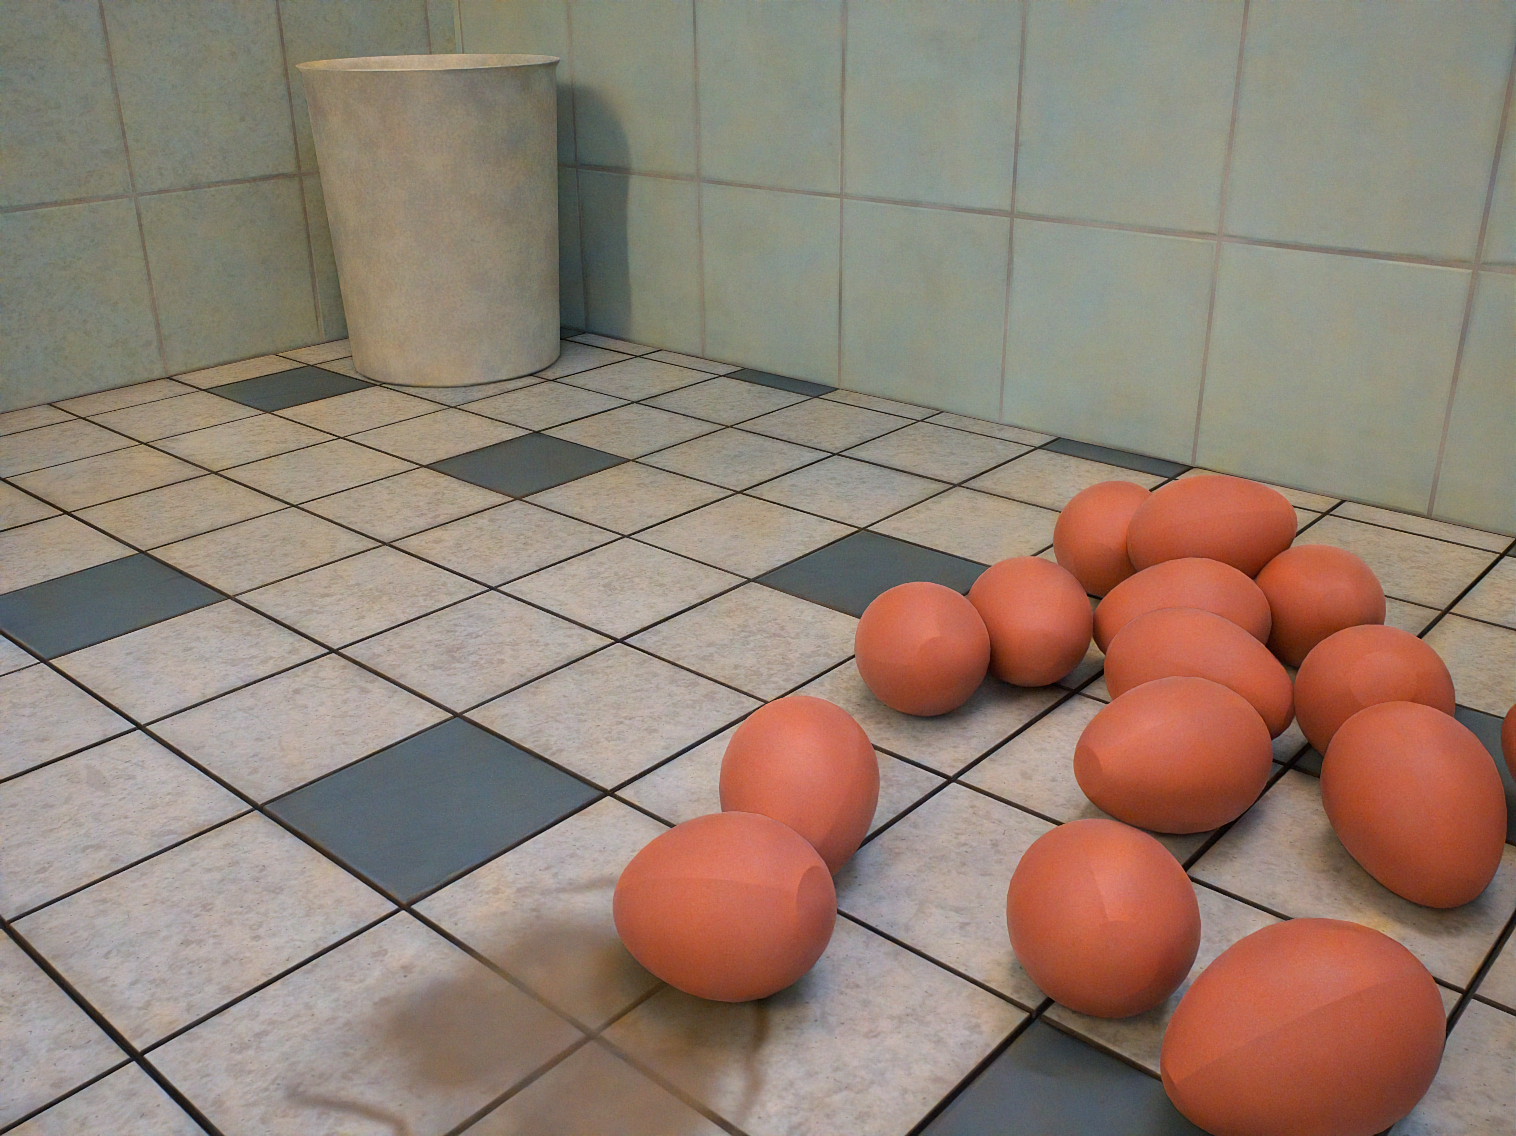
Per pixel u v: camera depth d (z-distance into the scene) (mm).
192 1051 436
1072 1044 433
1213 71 845
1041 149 937
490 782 579
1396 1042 364
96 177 1095
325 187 1113
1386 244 808
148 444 1010
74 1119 411
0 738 619
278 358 1232
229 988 463
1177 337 911
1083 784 519
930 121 988
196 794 574
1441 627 702
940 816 552
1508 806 552
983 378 1022
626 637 706
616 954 475
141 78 1102
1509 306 774
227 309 1204
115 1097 419
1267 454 894
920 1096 414
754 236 1130
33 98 1047
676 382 1142
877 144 1024
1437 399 815
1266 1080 369
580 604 742
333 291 1276
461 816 556
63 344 1109
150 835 547
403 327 1116
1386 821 481
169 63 1115
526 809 560
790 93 1063
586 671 670
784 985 433
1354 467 859
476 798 568
